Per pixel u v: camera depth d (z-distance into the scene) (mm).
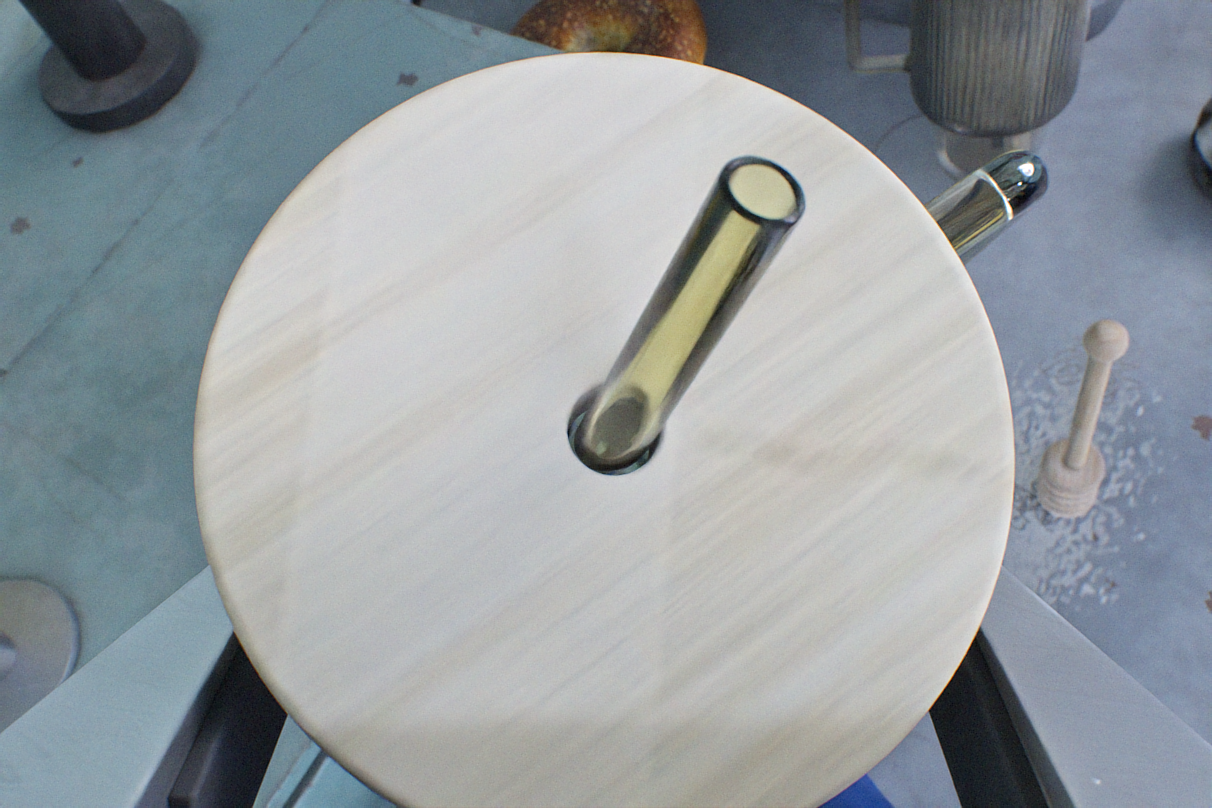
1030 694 94
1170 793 83
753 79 575
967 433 97
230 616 91
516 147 99
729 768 91
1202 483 434
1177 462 440
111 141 495
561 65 101
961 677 102
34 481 416
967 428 97
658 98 101
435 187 98
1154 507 433
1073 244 494
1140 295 476
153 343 436
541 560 93
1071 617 420
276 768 346
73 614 384
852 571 94
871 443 96
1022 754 91
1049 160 517
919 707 93
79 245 469
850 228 100
